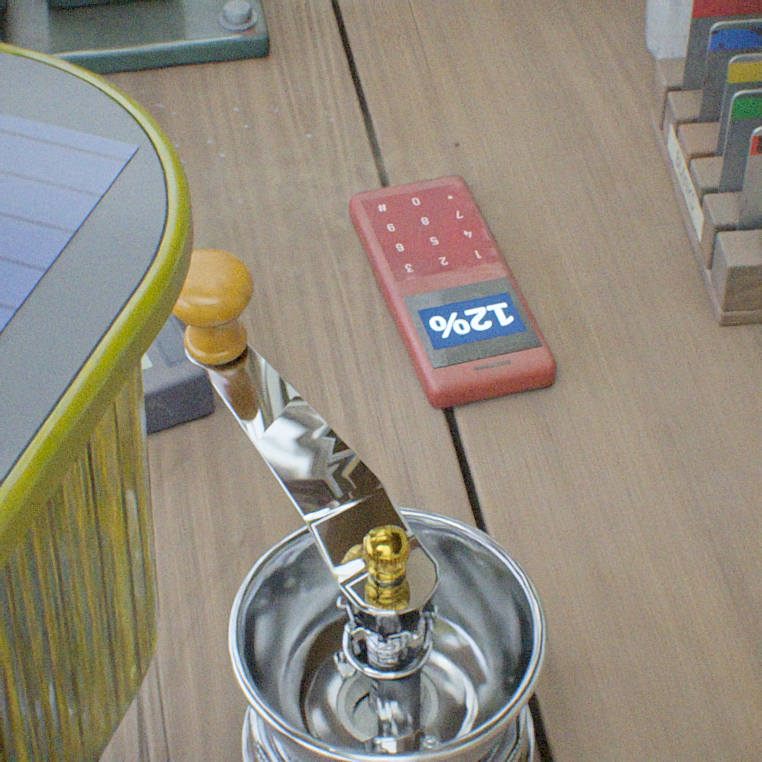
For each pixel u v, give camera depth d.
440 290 0.718
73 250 0.328
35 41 0.836
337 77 0.839
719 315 0.720
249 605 0.561
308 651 0.590
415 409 0.694
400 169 0.793
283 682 0.580
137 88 0.834
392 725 0.564
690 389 0.700
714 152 0.750
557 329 0.723
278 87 0.834
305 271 0.748
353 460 0.549
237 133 0.811
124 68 0.838
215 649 0.618
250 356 0.575
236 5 0.842
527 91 0.830
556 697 0.603
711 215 0.721
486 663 0.584
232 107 0.824
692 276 0.744
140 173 0.342
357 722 0.582
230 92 0.832
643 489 0.665
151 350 0.683
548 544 0.648
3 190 0.339
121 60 0.835
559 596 0.632
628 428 0.686
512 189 0.783
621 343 0.717
